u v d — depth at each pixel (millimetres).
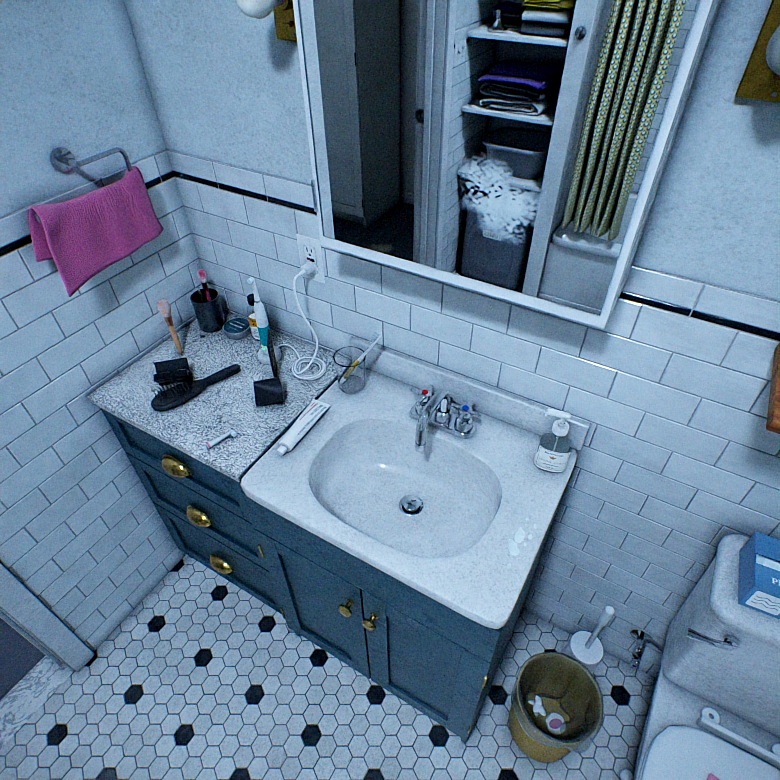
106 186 1148
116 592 1678
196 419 1266
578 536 1390
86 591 1566
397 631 1205
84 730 1526
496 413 1245
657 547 1266
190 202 1370
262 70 1029
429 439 1244
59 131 1075
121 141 1194
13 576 1321
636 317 943
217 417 1270
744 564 1016
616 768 1451
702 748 1103
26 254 1098
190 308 1537
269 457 1180
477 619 931
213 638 1710
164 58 1133
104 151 1117
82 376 1308
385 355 1320
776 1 611
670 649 1214
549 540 1465
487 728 1522
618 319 962
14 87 983
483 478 1198
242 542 1473
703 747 1104
